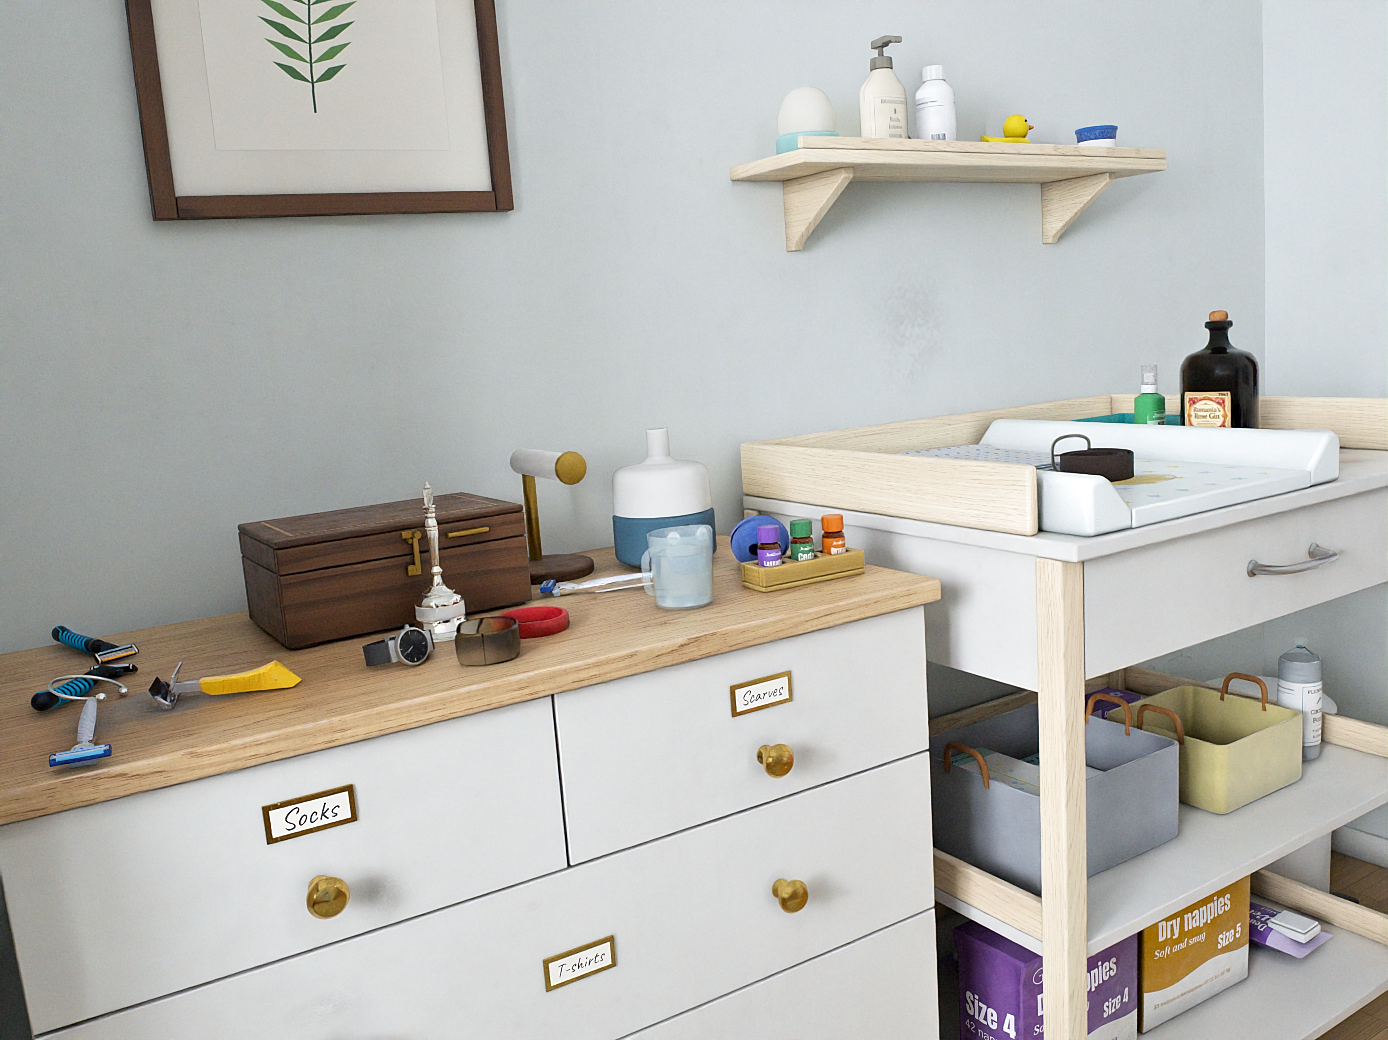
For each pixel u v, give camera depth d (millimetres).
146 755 857
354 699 962
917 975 1306
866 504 1445
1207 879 1407
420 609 1144
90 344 1243
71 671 1114
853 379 1796
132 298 1260
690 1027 1147
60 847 833
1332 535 1465
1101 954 1496
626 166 1558
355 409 1401
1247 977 1708
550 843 1045
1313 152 2205
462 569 1217
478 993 1021
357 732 928
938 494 1334
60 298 1223
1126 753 1584
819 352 1757
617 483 1395
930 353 1873
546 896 1048
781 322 1715
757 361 1699
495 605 1241
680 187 1605
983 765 1435
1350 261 2177
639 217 1576
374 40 1358
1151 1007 1594
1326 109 2171
